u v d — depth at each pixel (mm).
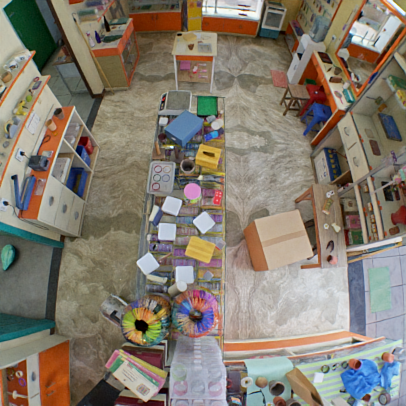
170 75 3495
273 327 2200
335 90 2415
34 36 3127
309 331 2180
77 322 2111
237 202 2717
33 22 2955
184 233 1586
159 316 1064
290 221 2115
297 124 3221
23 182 1689
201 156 1720
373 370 1162
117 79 3098
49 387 1421
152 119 3125
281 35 4230
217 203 1631
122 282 2318
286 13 3733
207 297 1113
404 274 2421
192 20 2910
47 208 1792
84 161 2550
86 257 2390
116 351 888
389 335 2115
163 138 1858
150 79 3447
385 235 1543
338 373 1229
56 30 3671
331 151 2661
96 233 2500
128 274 2354
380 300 2293
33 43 3168
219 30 3948
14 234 1578
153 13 3557
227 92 3387
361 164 1887
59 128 1967
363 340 1655
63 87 3380
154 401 811
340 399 1112
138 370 839
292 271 2436
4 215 1468
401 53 1240
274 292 2345
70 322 2102
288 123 3216
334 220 2156
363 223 1831
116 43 2530
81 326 2099
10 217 1542
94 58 2595
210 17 3663
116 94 3305
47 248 2391
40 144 1893
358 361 1210
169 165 1781
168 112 1921
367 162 1812
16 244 2371
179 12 3560
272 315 2250
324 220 2152
